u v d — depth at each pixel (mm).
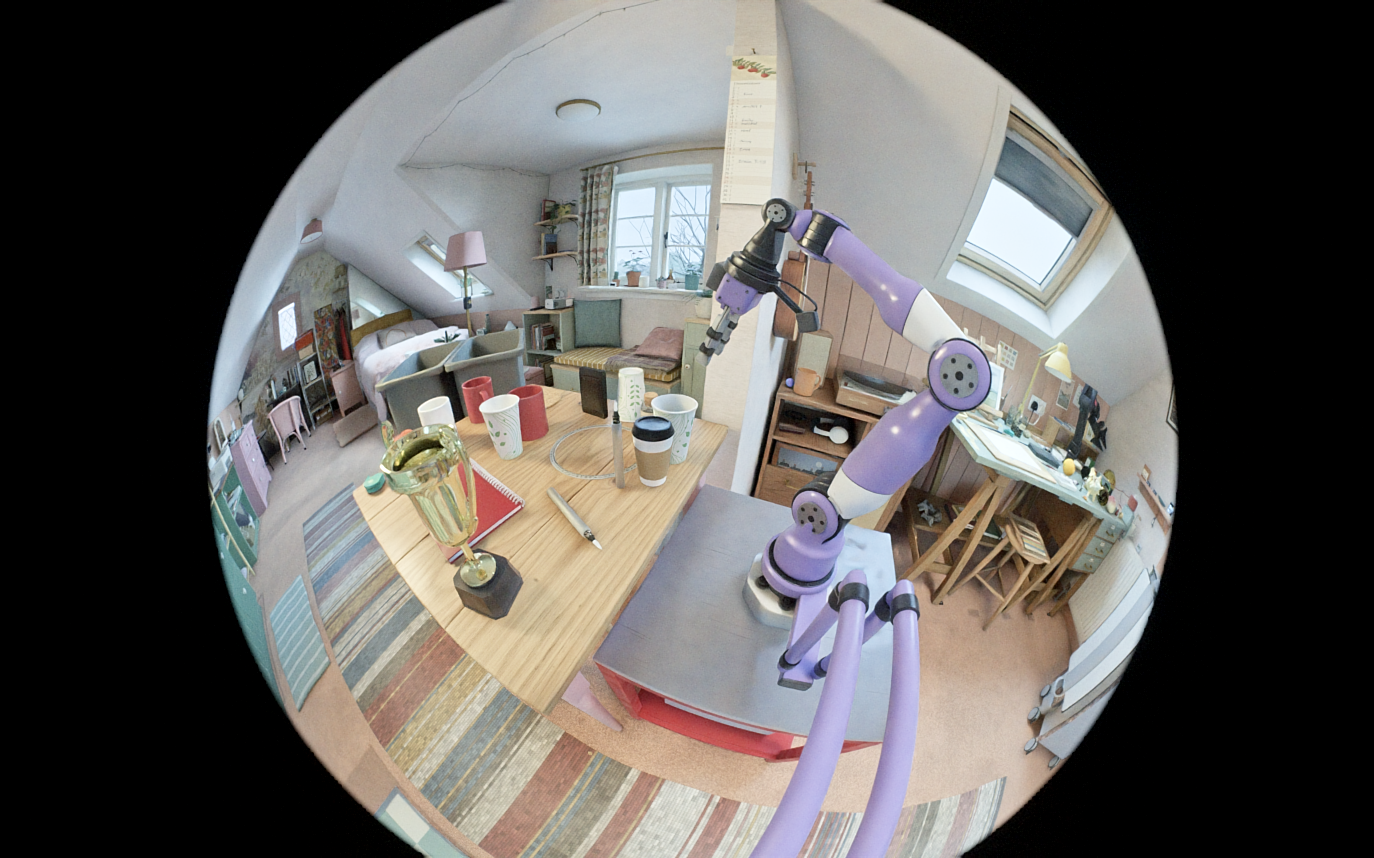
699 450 606
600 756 551
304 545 676
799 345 1194
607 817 363
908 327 209
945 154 380
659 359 2030
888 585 478
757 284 305
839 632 146
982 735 375
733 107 337
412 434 203
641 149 1512
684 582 489
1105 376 443
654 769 539
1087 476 545
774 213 248
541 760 488
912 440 233
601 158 1622
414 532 334
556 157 1459
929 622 943
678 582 489
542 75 431
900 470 251
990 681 578
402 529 330
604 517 430
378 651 545
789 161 526
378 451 1654
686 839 319
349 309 2000
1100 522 394
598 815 363
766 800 440
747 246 289
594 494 470
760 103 315
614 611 314
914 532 1140
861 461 284
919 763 412
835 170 694
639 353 2045
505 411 473
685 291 1922
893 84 233
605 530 408
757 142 375
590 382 658
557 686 217
